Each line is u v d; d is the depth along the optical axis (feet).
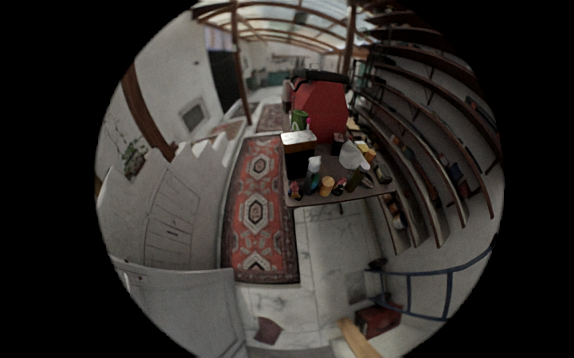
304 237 3.323
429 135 1.242
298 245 3.175
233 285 2.140
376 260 2.706
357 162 1.720
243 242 3.095
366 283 2.314
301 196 1.466
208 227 2.761
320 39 6.085
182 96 3.006
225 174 4.308
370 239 3.192
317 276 2.611
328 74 1.123
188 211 2.037
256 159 5.124
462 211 0.425
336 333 1.232
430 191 1.211
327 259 2.914
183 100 3.199
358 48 4.491
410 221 1.495
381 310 1.252
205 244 2.380
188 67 2.316
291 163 1.335
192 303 0.611
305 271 2.709
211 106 6.065
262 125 6.962
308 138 1.162
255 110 8.697
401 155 1.716
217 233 3.140
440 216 0.941
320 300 2.130
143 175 0.770
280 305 2.012
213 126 6.635
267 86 15.836
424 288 0.733
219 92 6.716
